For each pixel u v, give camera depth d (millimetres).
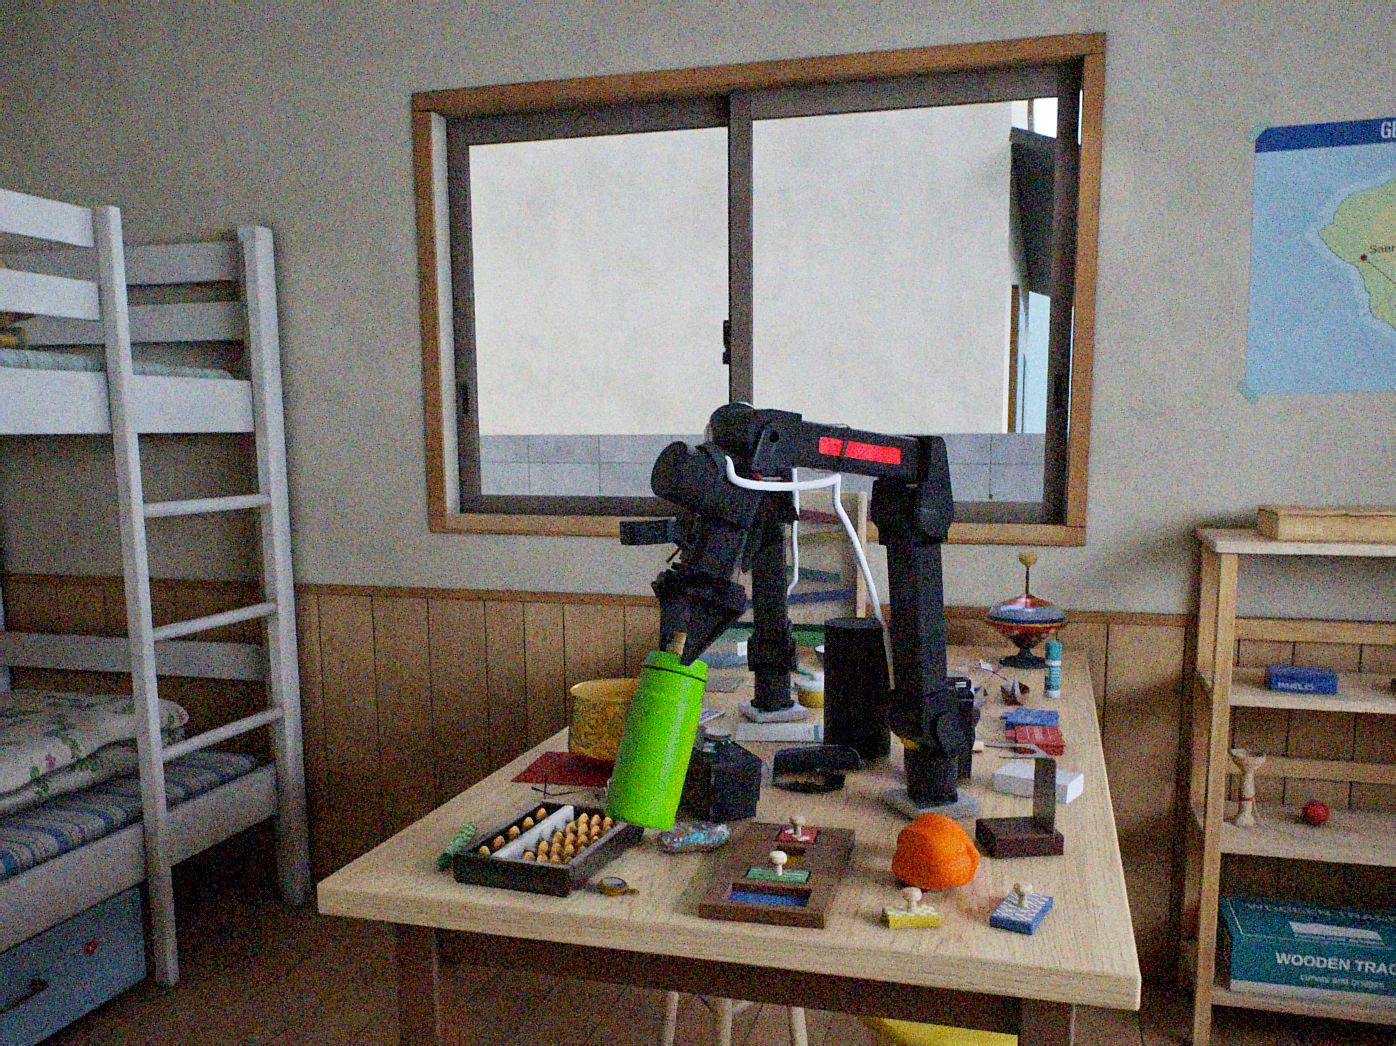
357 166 2814
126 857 2508
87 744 2632
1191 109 2323
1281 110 2282
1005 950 1086
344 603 2993
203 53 2880
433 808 3010
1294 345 2334
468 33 2694
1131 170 2367
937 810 1434
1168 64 2322
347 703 3033
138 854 2542
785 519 1442
